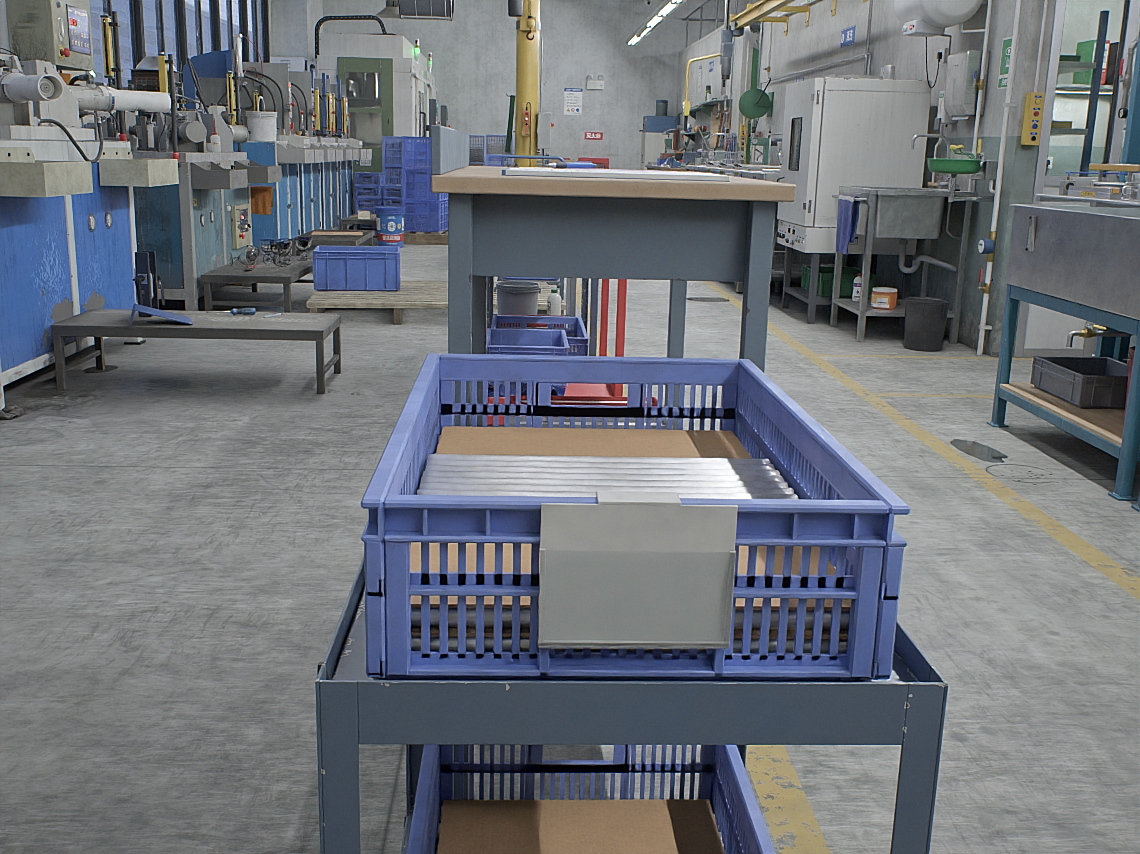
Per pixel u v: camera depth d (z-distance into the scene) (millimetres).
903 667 905
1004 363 4408
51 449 3769
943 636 2483
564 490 1086
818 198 6886
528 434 1363
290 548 2911
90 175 4467
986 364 5826
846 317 7400
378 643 834
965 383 5313
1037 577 2852
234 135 7529
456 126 18388
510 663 856
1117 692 2242
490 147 16666
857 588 845
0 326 4211
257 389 4767
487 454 1269
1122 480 3522
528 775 1514
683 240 1492
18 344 4366
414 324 6617
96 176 5142
